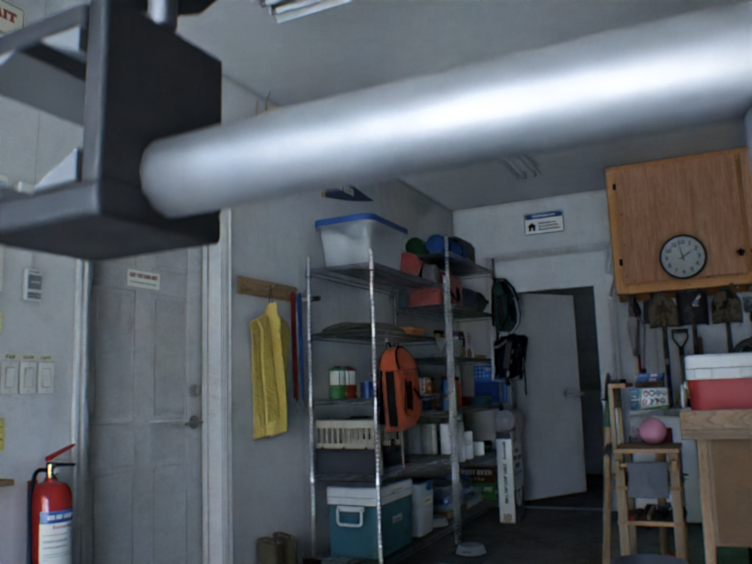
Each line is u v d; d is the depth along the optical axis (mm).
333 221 4140
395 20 3176
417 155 251
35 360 2478
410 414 3841
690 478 4899
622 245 5357
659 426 3075
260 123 277
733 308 5454
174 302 3327
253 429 3598
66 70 339
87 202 281
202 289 3513
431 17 3159
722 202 5076
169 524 3147
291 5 2875
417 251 5259
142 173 300
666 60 209
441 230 6418
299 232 4193
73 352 2633
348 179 270
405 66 3646
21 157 2504
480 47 3460
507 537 4955
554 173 5622
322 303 4356
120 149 292
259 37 3286
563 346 6660
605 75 217
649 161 5375
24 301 2461
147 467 3063
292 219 4136
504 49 3488
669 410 4999
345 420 3976
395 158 255
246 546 3447
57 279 2599
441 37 3348
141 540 2985
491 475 5656
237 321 3568
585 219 6174
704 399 2684
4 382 2352
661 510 2958
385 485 3962
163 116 318
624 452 2965
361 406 4687
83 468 2600
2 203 306
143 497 3023
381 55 3514
